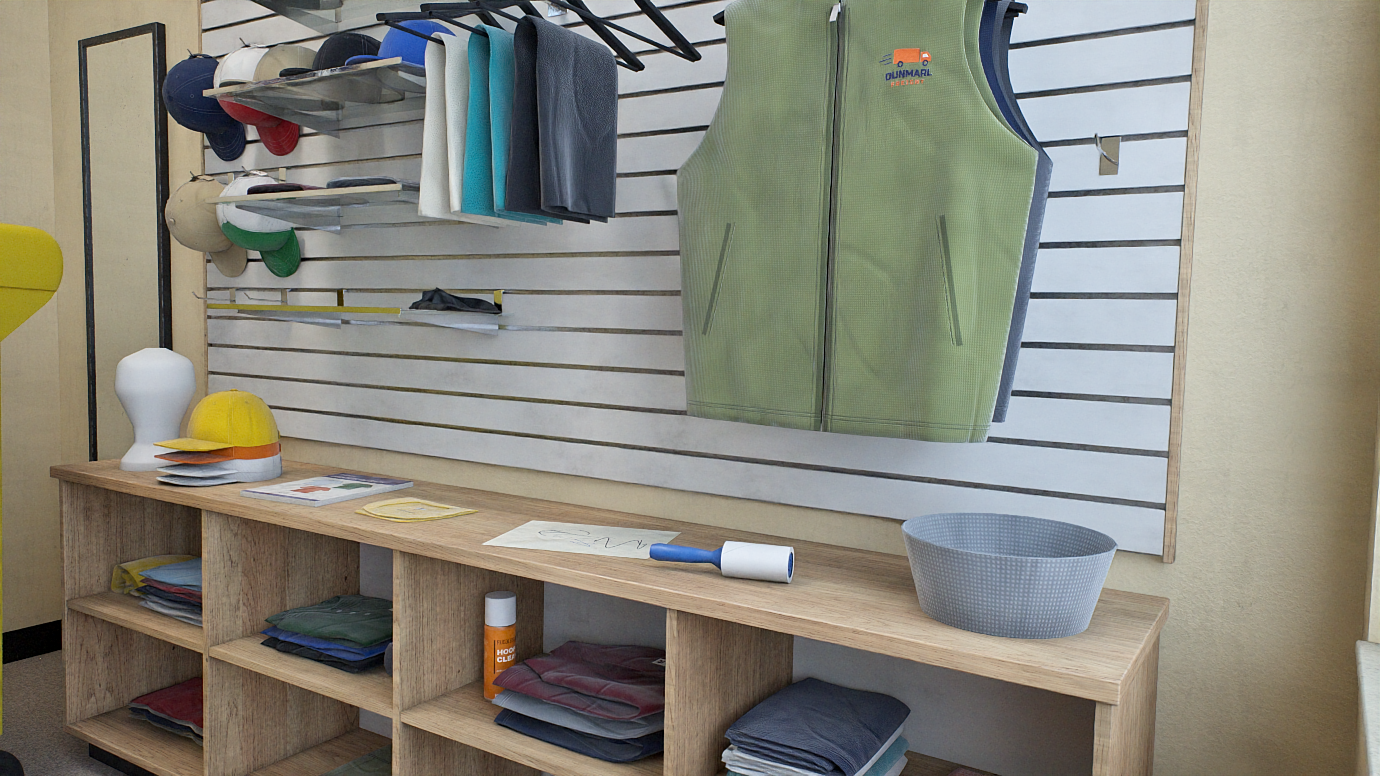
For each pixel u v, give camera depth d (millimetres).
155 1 2800
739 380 1486
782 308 1440
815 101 1396
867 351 1373
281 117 2237
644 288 1911
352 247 2368
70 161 3095
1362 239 1312
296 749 2307
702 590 1430
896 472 1651
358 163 2359
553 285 2035
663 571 1531
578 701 1660
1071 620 1252
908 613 1342
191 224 2476
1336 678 1352
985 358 1301
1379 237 1302
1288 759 1388
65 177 3116
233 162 2605
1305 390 1354
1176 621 1454
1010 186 1278
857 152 1364
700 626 1505
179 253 2803
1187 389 1431
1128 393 1451
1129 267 1442
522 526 1827
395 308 1842
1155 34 1410
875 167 1352
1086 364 1481
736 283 1481
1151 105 1417
